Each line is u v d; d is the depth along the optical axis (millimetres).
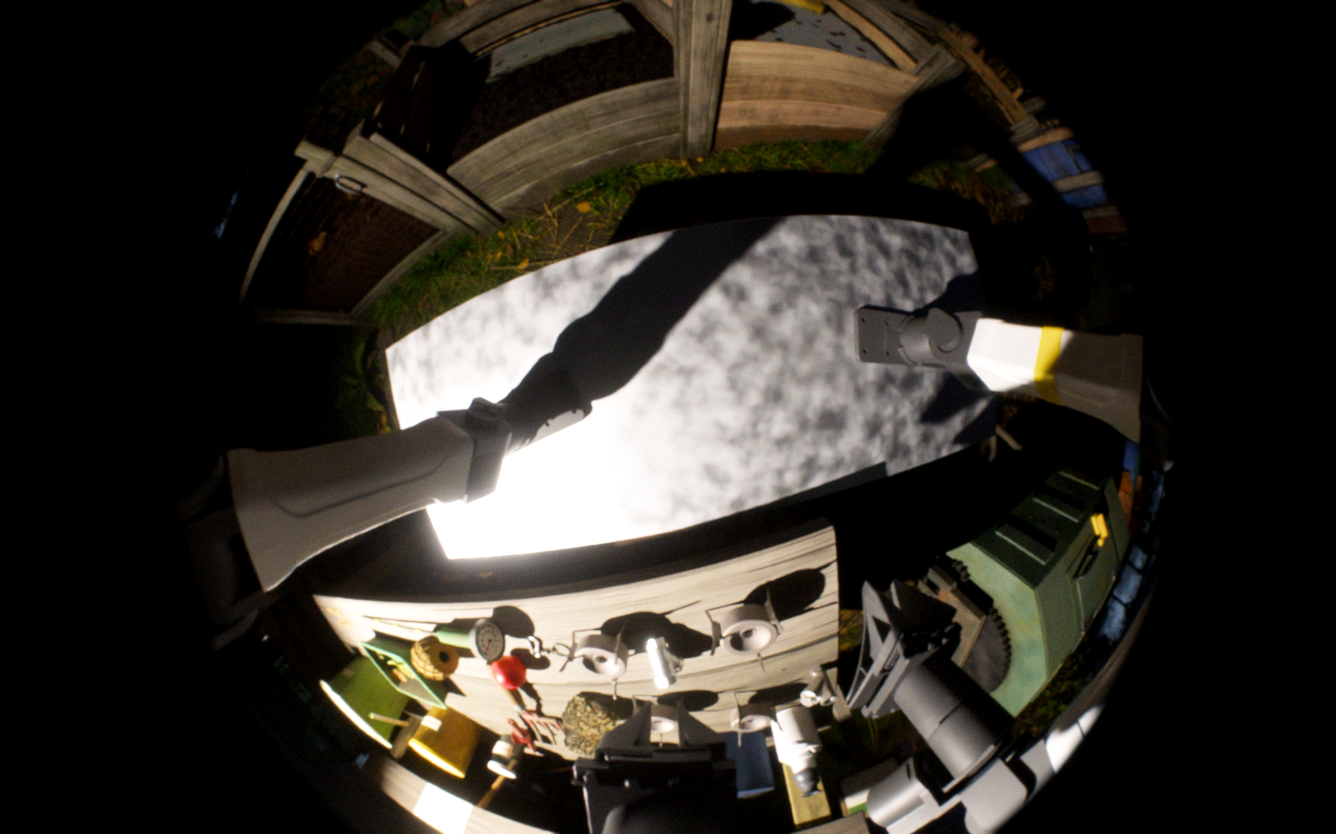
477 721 454
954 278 305
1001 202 740
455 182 591
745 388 355
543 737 442
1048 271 790
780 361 347
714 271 326
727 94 547
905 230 295
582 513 394
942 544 1217
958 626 151
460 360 352
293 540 67
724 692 372
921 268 307
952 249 293
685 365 351
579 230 960
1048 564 251
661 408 362
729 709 385
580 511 393
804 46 291
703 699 377
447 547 418
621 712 392
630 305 336
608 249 321
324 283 578
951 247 292
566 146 663
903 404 352
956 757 55
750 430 365
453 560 855
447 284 993
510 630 353
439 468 185
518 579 959
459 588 1006
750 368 349
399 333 1031
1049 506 349
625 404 362
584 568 957
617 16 321
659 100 549
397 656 335
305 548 76
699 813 68
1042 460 1076
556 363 352
